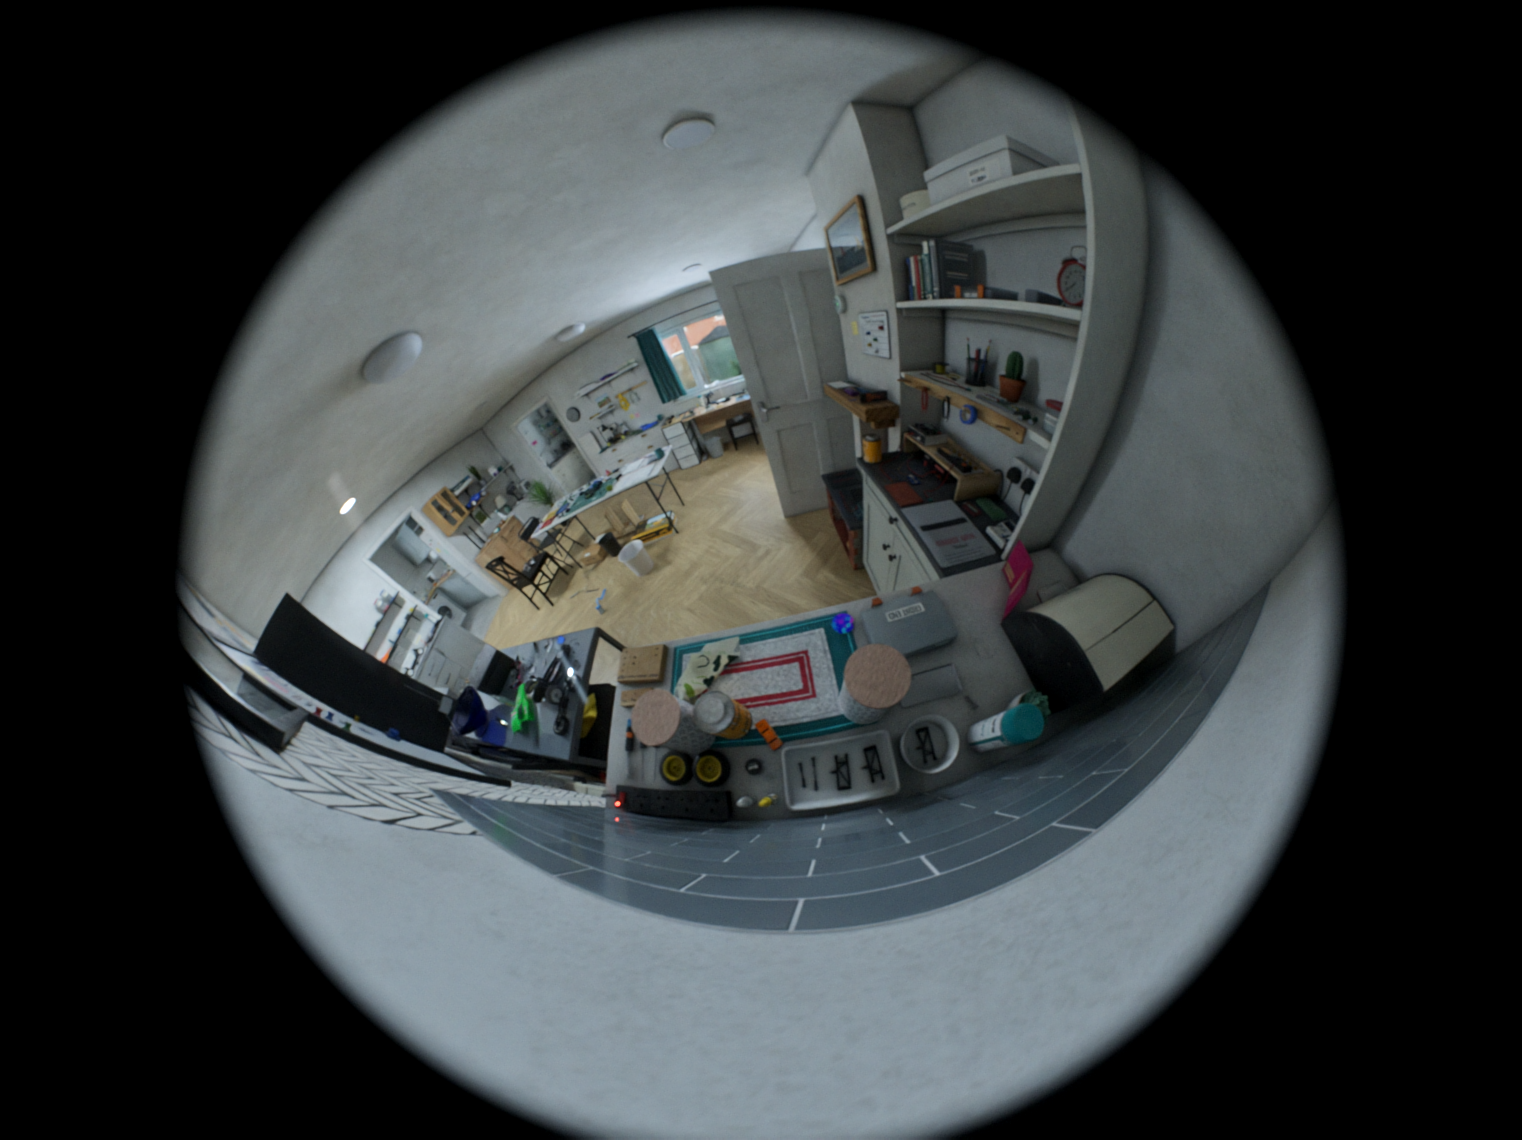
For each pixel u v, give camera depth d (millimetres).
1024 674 439
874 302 719
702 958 55
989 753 379
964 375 711
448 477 2301
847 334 1102
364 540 1095
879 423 1079
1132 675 290
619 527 3043
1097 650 264
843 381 1374
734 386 3342
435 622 1922
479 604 3638
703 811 443
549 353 1962
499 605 3234
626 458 3624
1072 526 490
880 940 57
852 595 1744
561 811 344
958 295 379
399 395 507
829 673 595
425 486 1928
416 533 2364
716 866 187
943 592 635
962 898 65
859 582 1790
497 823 170
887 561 1256
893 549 1131
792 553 2118
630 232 606
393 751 193
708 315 2496
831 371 1423
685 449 3551
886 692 382
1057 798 112
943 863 111
